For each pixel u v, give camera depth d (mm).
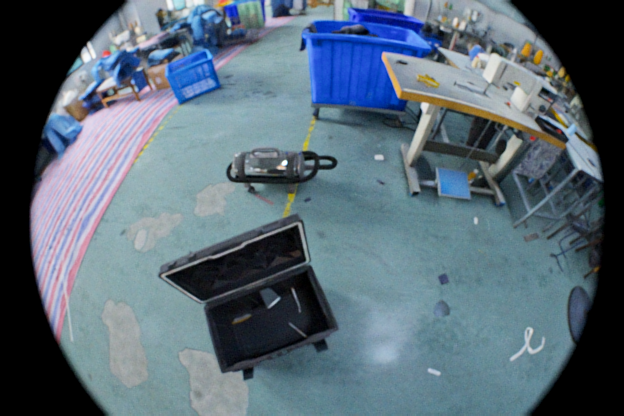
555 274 1060
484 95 840
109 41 2634
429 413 748
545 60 2311
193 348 928
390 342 963
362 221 1325
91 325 897
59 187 1607
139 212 1373
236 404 796
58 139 1894
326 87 1589
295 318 1023
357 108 1740
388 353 934
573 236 1217
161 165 1628
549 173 1641
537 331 876
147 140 1853
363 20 1977
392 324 1010
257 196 1427
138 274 1123
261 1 3603
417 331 983
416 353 924
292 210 1368
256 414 776
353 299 1084
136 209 1388
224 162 1607
